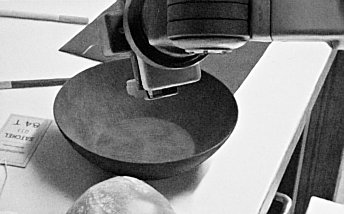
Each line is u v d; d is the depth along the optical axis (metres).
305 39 0.398
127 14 0.445
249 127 0.807
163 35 0.414
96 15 0.995
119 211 0.602
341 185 1.993
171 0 0.385
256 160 0.761
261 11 0.383
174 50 0.436
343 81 1.320
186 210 0.697
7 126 0.786
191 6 0.375
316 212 0.844
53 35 0.948
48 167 0.738
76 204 0.623
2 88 0.845
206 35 0.374
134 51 0.457
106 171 0.737
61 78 0.856
